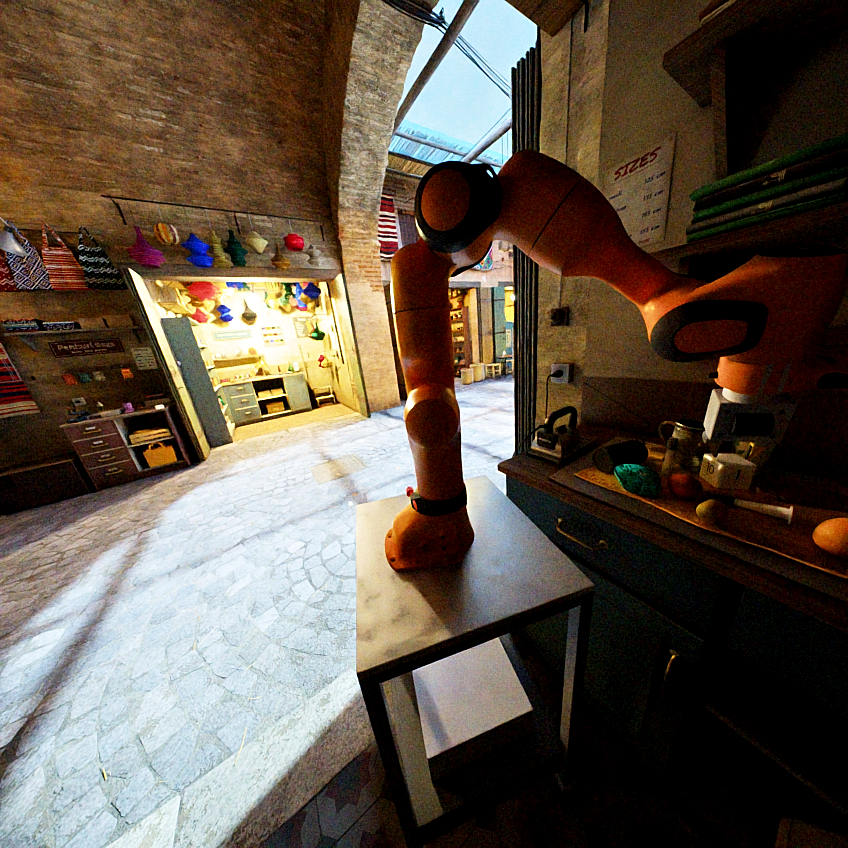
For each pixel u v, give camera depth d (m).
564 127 0.979
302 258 4.113
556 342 1.213
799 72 0.589
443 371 0.553
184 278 3.512
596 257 0.399
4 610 1.590
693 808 0.699
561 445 0.870
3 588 1.761
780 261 0.312
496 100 3.943
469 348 7.531
